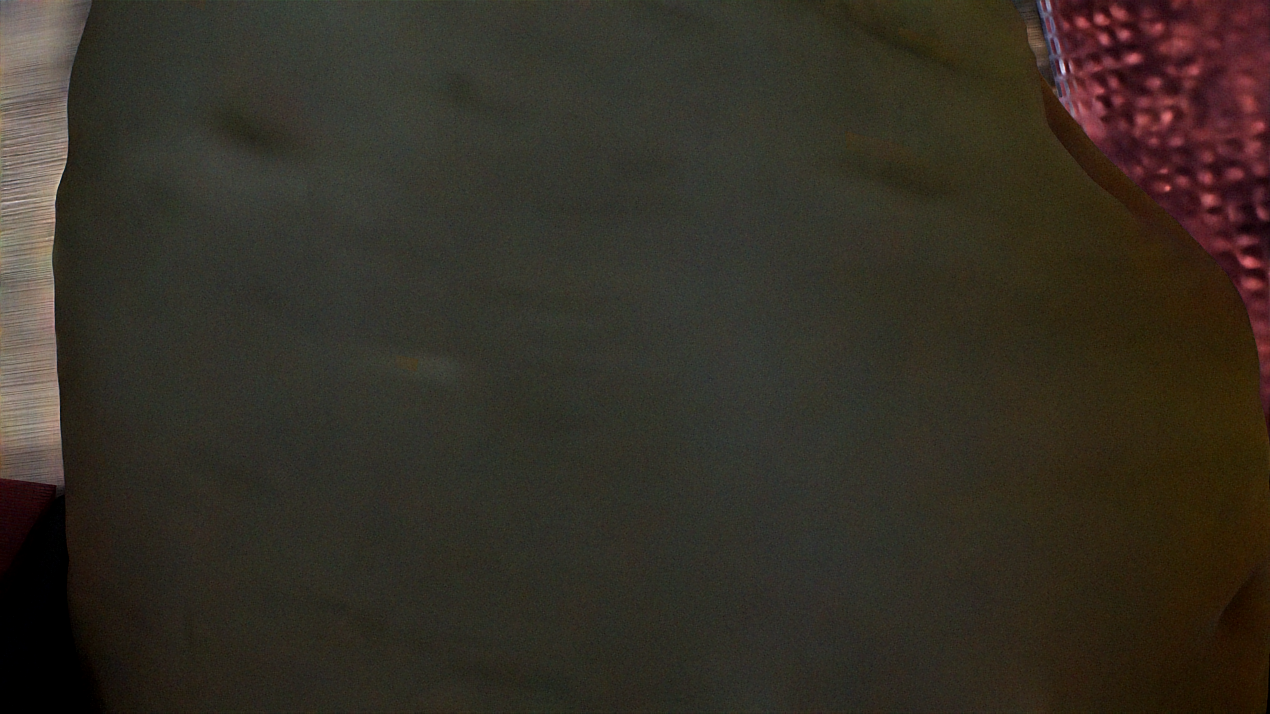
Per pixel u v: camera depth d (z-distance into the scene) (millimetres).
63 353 96
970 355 86
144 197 90
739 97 84
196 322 88
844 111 86
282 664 87
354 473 85
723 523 83
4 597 104
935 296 86
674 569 83
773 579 83
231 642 88
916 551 84
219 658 89
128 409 90
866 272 85
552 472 83
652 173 83
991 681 86
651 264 83
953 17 91
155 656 92
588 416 83
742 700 83
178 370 88
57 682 107
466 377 84
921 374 85
